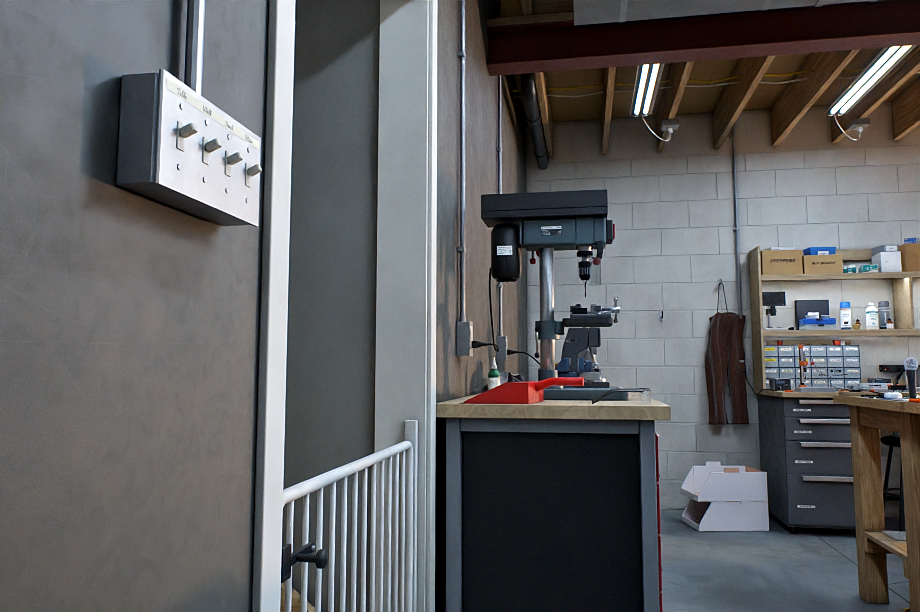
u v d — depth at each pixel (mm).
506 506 1987
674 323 5132
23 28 548
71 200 597
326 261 2007
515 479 1990
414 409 1902
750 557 3738
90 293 618
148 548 693
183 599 752
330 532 1285
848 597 3084
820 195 5044
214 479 818
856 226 4978
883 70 3791
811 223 5034
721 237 5132
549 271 2332
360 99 2037
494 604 1967
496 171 3565
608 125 4700
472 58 2832
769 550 3882
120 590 651
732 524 4344
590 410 1899
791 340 4951
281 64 987
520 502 1981
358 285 1983
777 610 2915
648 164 5276
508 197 2323
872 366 4875
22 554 539
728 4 2742
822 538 4159
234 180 781
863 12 3042
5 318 527
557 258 5331
